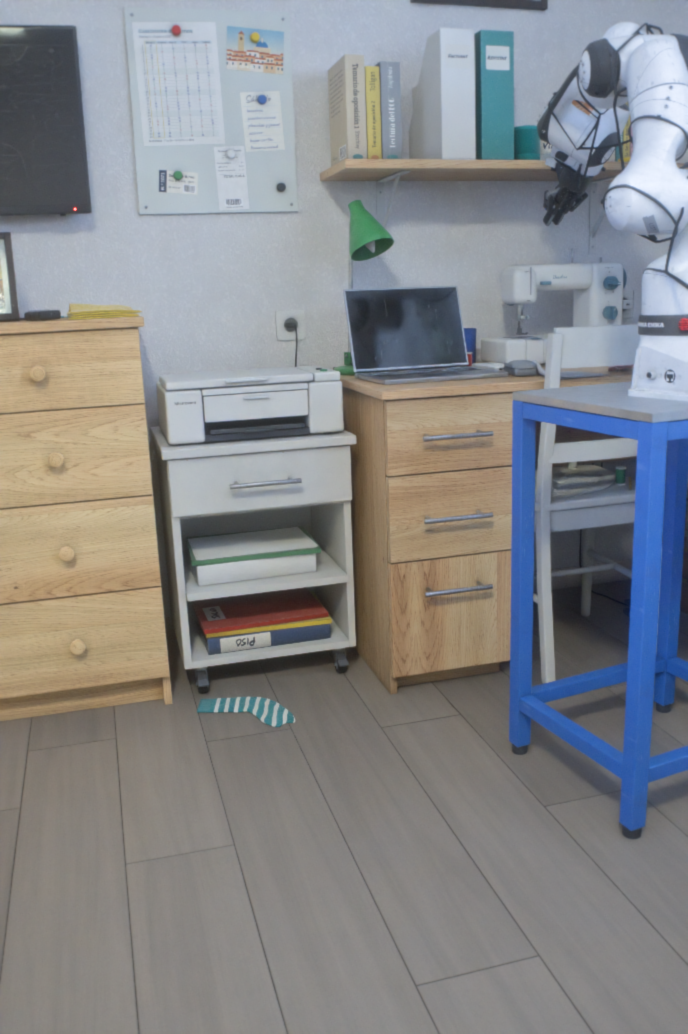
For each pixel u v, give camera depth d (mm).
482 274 2623
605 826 1636
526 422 1726
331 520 2378
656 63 1547
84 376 1957
